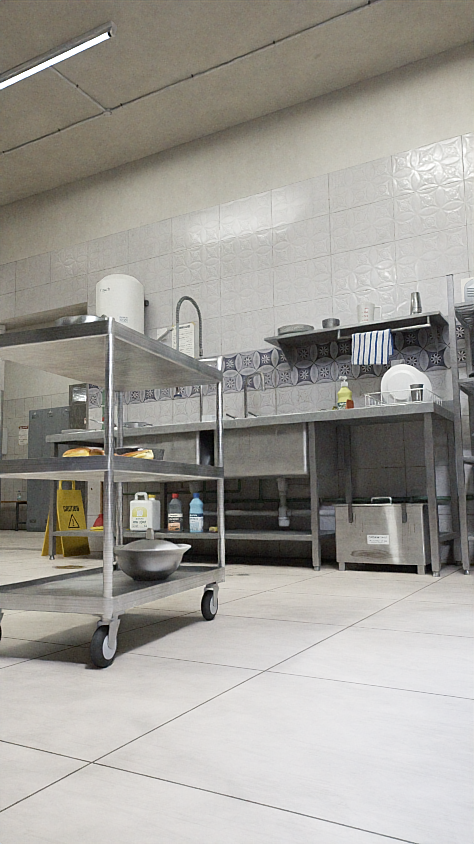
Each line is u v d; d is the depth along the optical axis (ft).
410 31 13.238
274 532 13.216
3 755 3.431
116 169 18.260
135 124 16.269
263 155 15.853
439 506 12.960
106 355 5.387
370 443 13.795
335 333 13.706
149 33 13.163
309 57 13.935
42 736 3.694
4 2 12.340
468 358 12.796
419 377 11.868
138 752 3.431
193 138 16.922
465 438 12.837
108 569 5.171
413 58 14.037
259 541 14.889
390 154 14.208
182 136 16.823
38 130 16.487
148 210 17.528
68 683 4.758
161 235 17.218
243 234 15.922
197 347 16.286
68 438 15.150
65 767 3.258
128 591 5.986
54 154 17.613
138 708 4.154
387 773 3.129
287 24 12.975
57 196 19.355
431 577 10.731
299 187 15.264
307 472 12.302
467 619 7.016
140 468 5.697
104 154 17.638
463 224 13.268
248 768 3.205
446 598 8.485
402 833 2.576
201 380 7.467
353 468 13.930
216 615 7.449
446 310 13.268
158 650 5.750
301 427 12.402
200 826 2.649
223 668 5.100
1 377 20.405
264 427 12.803
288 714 3.992
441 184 13.578
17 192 19.723
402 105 14.181
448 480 12.922
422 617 7.158
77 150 17.426
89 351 5.956
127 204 17.929
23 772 3.210
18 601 5.437
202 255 16.483
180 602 8.447
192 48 13.605
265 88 14.938
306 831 2.598
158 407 16.719
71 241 18.883
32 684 4.752
